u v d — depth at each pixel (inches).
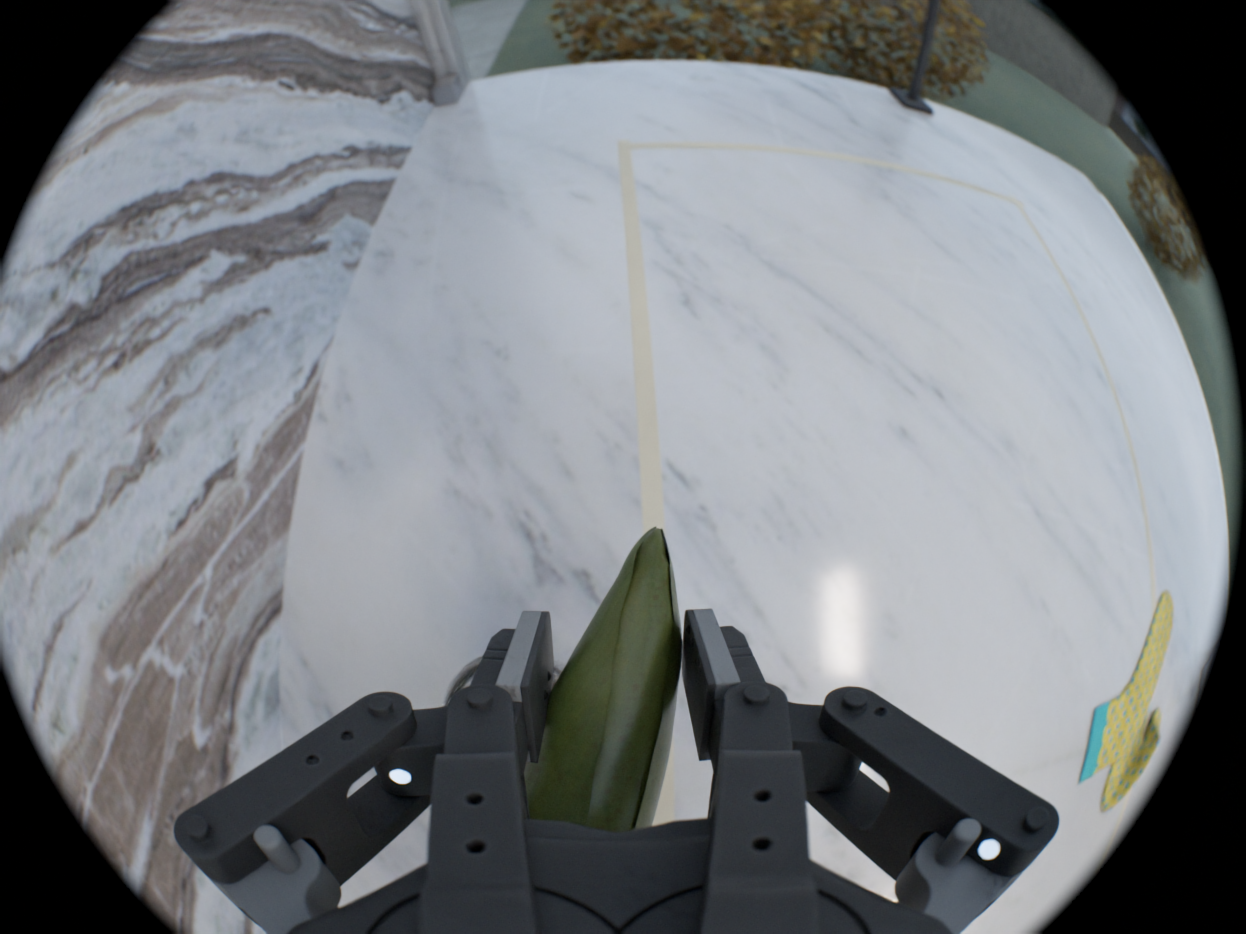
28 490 3.43
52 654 3.34
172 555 7.90
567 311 14.73
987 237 15.26
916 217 15.66
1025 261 14.74
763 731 2.87
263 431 11.80
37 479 3.74
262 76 8.19
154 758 5.45
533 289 15.19
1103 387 12.24
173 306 7.73
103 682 4.73
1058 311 13.69
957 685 9.74
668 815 9.52
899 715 2.74
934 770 2.10
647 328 14.25
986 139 18.85
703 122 18.48
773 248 15.17
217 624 9.14
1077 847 5.53
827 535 11.67
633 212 16.21
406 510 12.84
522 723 3.55
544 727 4.23
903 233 15.30
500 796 2.14
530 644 4.22
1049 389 12.47
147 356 7.08
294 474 13.32
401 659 11.38
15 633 2.26
